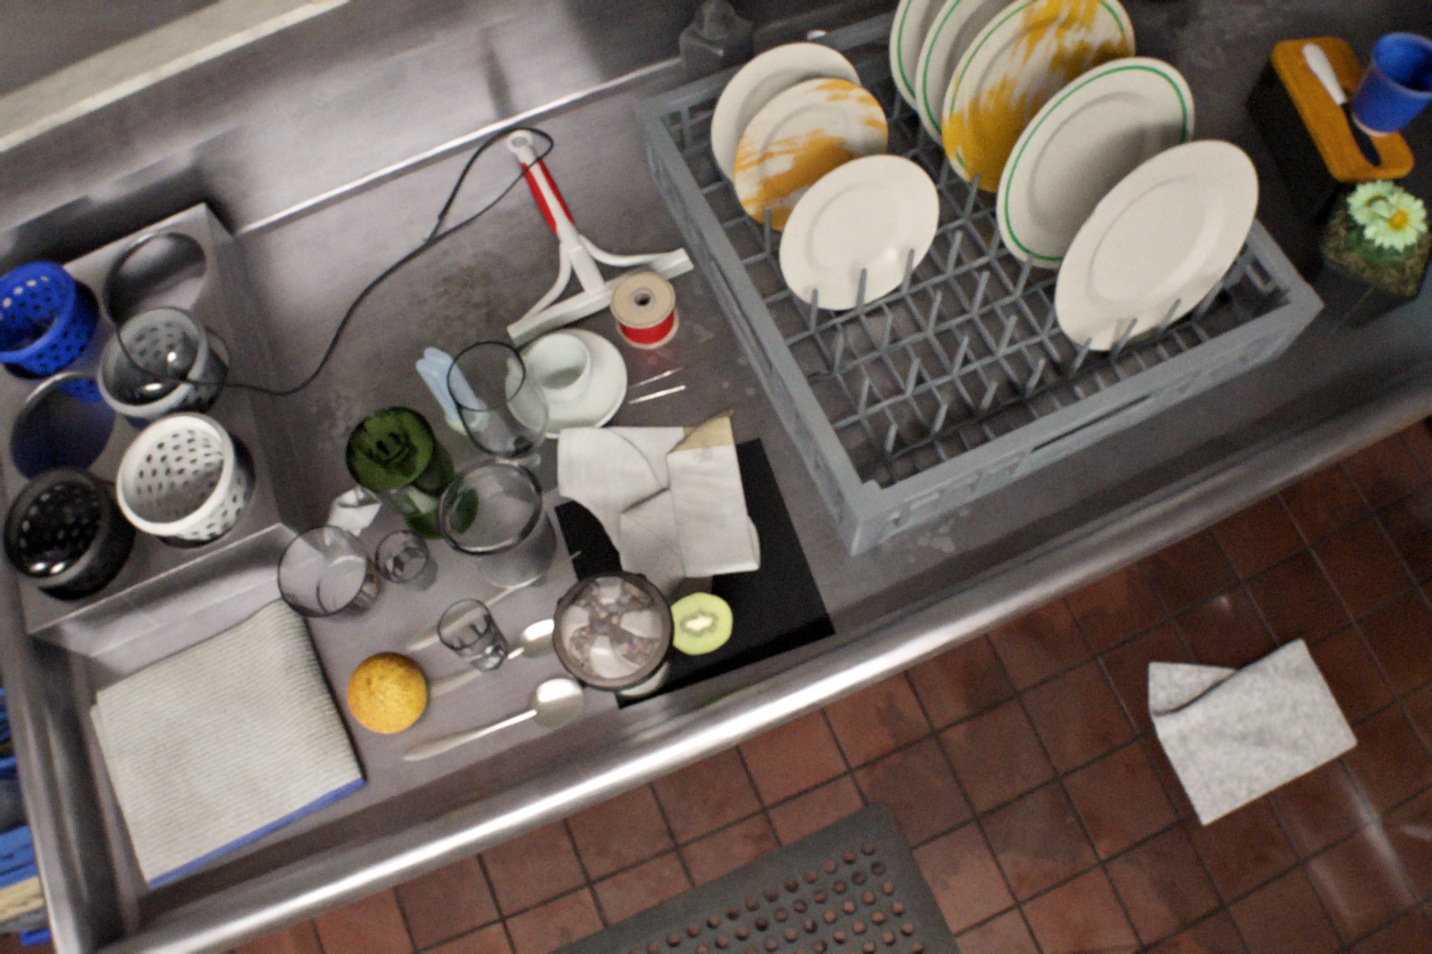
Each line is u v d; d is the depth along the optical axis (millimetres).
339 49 997
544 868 1683
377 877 810
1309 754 1658
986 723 1725
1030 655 1761
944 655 1772
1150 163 819
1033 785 1683
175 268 1081
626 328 1015
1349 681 1703
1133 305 964
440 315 1068
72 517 1008
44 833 831
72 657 954
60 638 896
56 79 920
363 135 1079
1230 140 1094
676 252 1063
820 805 1695
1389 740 1661
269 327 1078
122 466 871
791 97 944
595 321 1053
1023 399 983
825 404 1005
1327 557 1786
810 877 1654
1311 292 908
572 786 825
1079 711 1721
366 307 1078
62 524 922
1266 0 1169
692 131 1134
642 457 991
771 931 1616
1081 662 1753
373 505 976
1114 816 1655
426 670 934
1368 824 1616
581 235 1074
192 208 1020
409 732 915
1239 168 867
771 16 1165
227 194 1067
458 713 919
